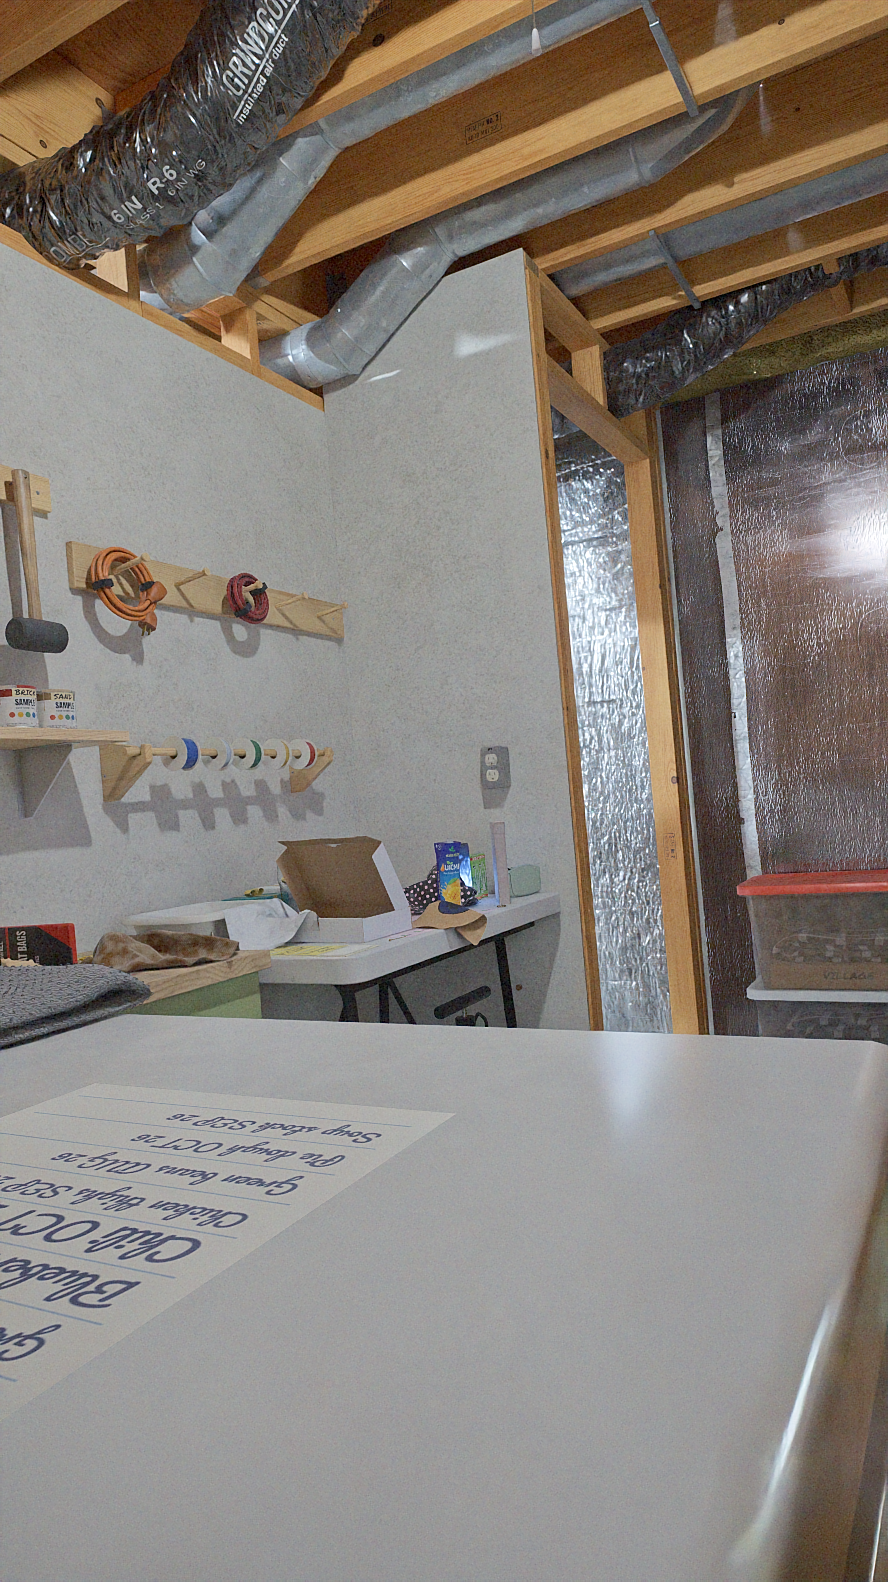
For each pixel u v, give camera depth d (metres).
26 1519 0.169
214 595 2.252
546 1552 0.151
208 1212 0.294
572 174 2.245
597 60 2.046
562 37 1.791
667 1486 0.163
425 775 2.629
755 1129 0.326
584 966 2.439
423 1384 0.198
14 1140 0.382
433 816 2.622
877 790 3.186
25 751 1.778
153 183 1.808
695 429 3.422
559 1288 0.232
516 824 2.508
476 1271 0.244
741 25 1.909
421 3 1.780
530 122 2.121
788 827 3.321
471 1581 0.147
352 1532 0.159
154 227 1.899
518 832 2.506
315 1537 0.159
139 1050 0.521
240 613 2.223
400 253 2.451
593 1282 0.234
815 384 3.233
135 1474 0.178
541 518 2.447
